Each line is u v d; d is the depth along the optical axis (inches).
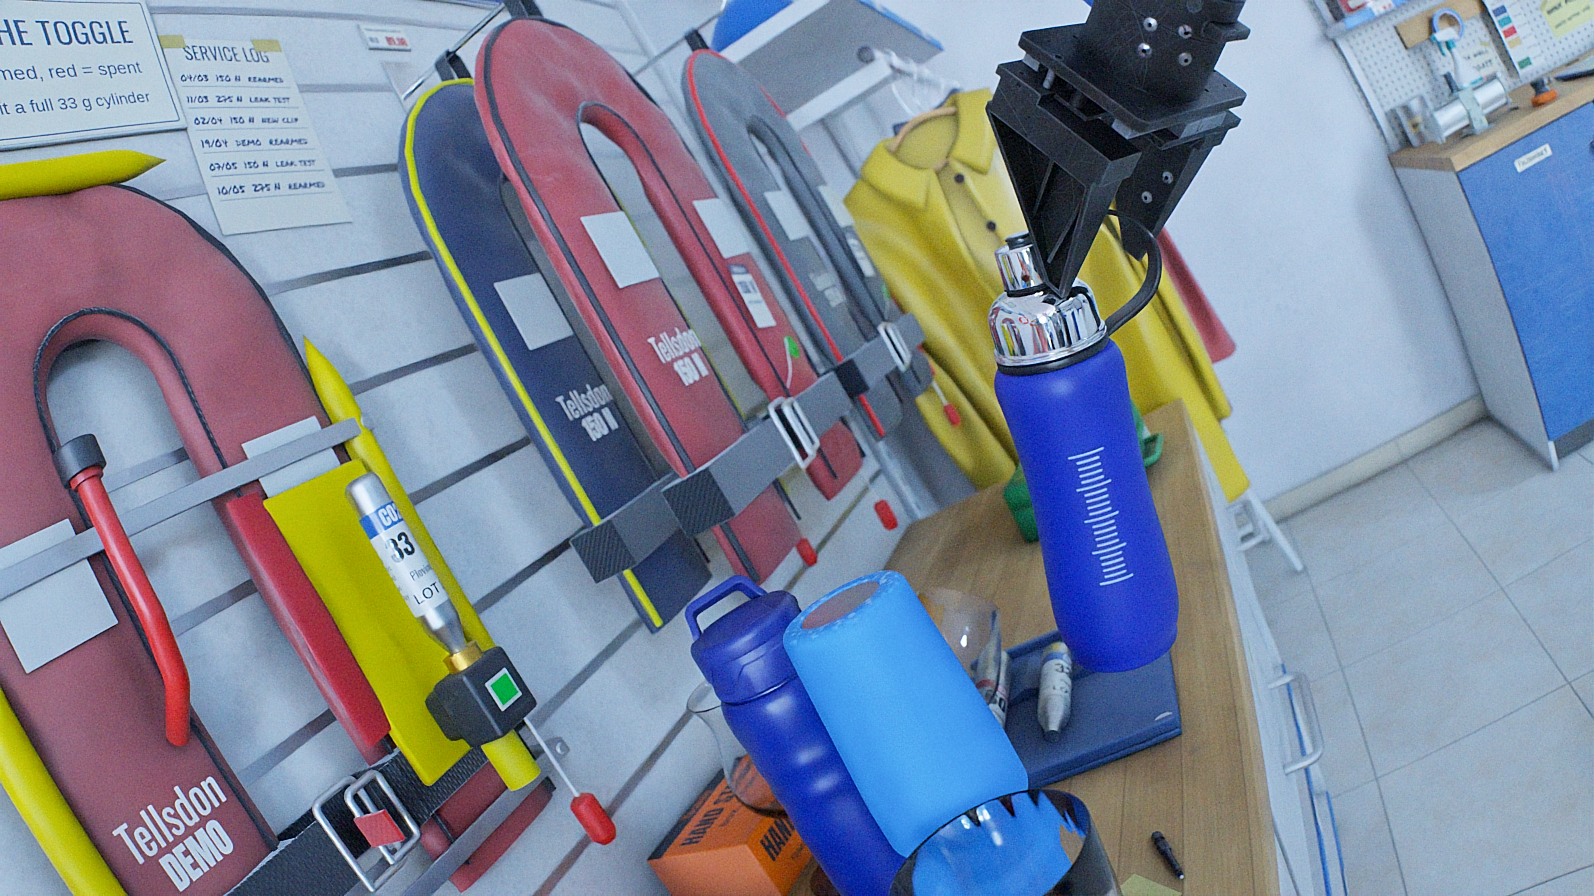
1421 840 50.59
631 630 34.42
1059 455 18.41
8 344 16.58
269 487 21.84
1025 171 16.88
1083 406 17.87
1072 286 17.89
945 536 55.24
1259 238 103.49
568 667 30.87
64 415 18.60
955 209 61.36
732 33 60.53
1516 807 46.53
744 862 26.72
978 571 46.26
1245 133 100.55
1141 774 23.22
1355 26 87.09
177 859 15.38
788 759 19.93
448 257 30.04
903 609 15.79
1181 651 28.01
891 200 61.62
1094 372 17.77
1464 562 76.16
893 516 40.04
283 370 23.92
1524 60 82.23
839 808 20.00
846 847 20.11
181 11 26.11
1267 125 99.33
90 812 14.24
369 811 20.13
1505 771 50.10
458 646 22.30
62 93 20.66
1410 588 79.16
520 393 30.48
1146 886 18.86
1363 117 94.71
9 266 16.99
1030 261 17.82
